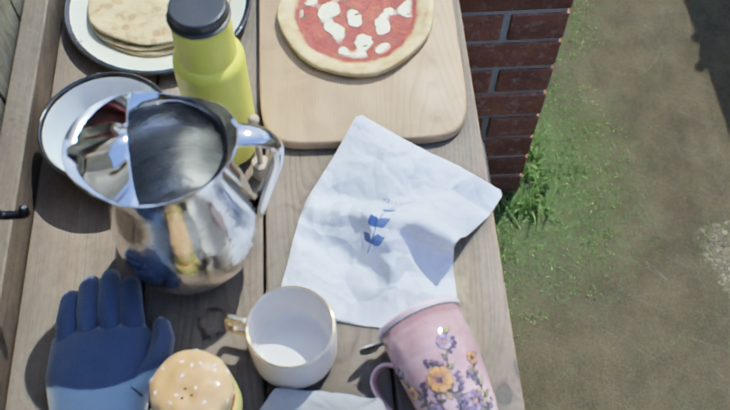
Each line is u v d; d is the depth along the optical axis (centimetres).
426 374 81.7
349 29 110.1
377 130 101.9
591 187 205.2
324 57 107.5
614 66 223.9
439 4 113.3
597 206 202.6
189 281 85.8
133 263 85.3
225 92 89.4
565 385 180.6
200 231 81.2
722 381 181.3
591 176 206.8
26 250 96.4
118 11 110.9
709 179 206.7
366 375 89.5
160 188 95.3
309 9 111.6
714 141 212.3
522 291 191.4
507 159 191.1
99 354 86.5
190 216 79.3
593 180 206.2
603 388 180.3
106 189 75.1
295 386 86.7
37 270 95.2
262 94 105.6
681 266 194.9
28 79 102.3
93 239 97.2
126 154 76.1
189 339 91.3
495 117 177.9
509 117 178.0
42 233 97.6
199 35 82.6
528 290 191.5
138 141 85.5
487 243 97.4
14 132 98.4
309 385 87.5
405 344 83.2
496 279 95.2
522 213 201.2
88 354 86.5
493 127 180.1
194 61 85.7
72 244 96.9
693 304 190.2
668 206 202.8
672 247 197.3
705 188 205.4
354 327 92.2
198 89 88.4
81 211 99.1
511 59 162.1
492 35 156.0
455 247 97.1
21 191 95.8
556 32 156.3
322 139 102.3
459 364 81.7
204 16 82.4
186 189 96.5
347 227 96.0
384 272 93.4
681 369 182.6
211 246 83.1
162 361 86.7
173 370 80.1
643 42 228.1
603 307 189.6
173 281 85.6
